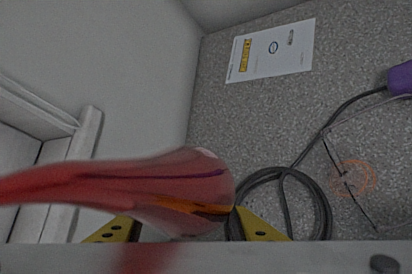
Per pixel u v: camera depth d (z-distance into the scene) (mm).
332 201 420
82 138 379
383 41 479
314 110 487
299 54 544
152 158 87
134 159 78
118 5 488
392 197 388
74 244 80
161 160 89
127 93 479
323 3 565
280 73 547
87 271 70
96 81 432
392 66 456
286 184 460
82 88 411
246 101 557
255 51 596
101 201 62
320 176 441
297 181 454
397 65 420
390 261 74
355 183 415
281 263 75
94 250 78
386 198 391
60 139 397
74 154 371
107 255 76
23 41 353
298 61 539
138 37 517
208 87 617
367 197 401
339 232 400
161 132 535
